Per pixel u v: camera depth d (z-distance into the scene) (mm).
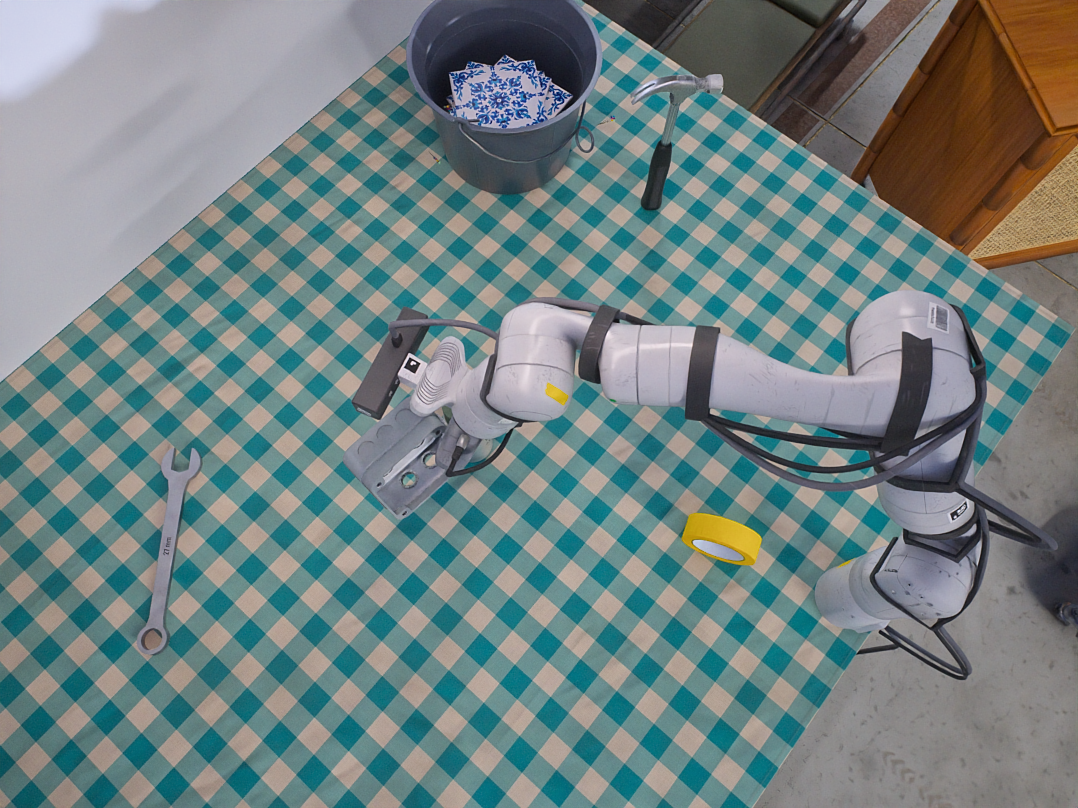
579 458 1331
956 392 631
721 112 1580
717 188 1519
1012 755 1897
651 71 1611
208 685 1198
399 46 1618
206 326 1398
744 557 1209
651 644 1233
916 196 2160
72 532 1271
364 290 1429
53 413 1337
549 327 717
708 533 1188
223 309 1410
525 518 1295
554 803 1154
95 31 1093
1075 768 1891
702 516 1208
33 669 1200
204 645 1217
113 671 1202
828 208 1509
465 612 1243
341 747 1173
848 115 2526
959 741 1905
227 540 1272
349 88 1579
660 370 689
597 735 1187
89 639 1216
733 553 1254
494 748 1177
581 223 1486
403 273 1442
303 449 1326
